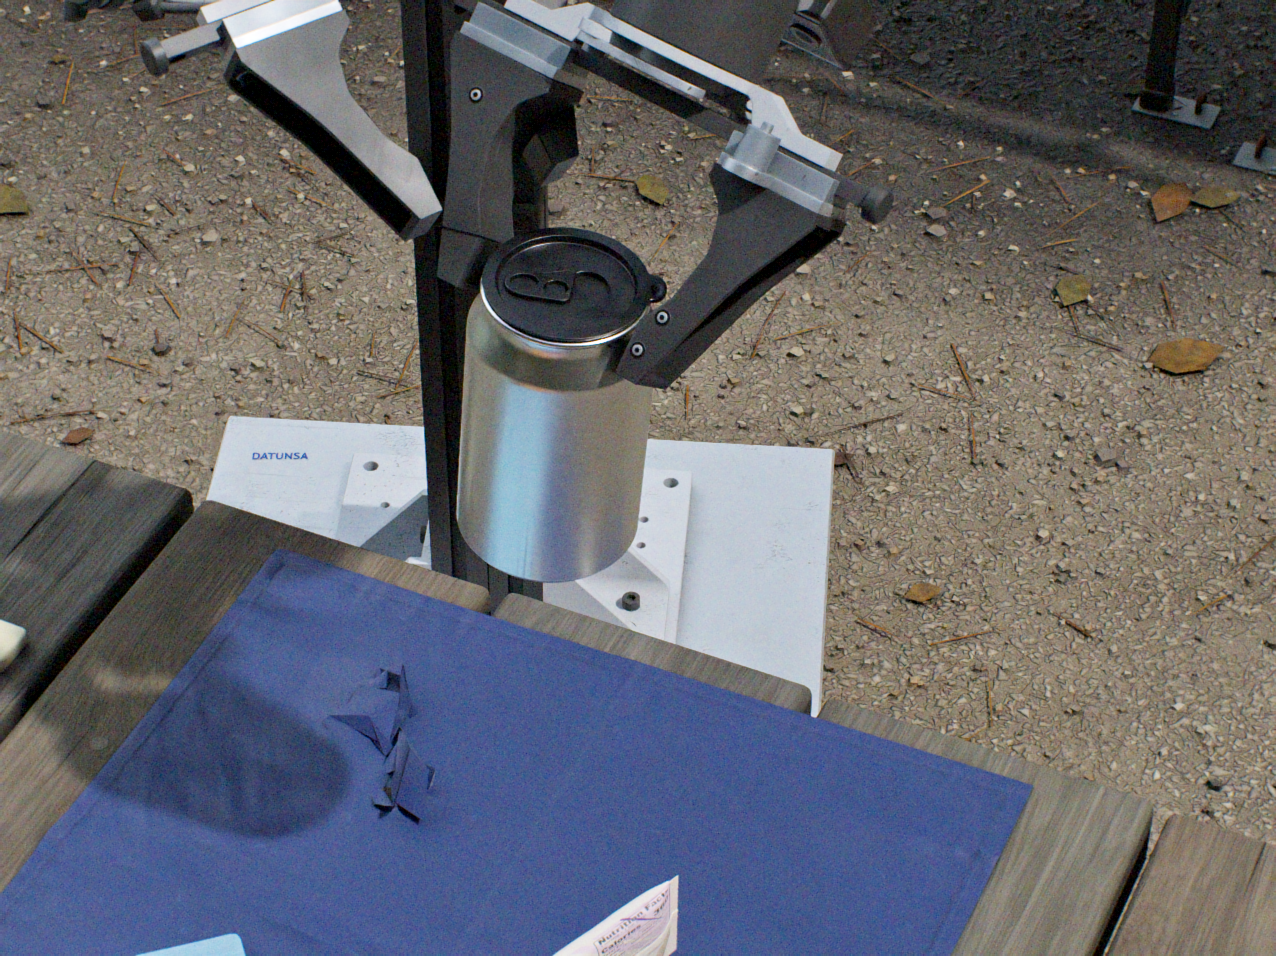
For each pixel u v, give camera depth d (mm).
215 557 1446
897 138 2973
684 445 1923
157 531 1462
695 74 1075
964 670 2455
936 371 2722
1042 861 1312
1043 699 2432
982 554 2552
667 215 2885
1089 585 2526
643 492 1877
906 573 2536
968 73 3052
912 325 2768
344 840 1319
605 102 3015
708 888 1300
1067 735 2404
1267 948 1278
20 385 2706
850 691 2438
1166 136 2976
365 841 1318
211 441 2653
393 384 2708
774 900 1295
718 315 1091
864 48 3083
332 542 1454
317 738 1361
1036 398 2696
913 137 2974
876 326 2767
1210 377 2716
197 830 1323
